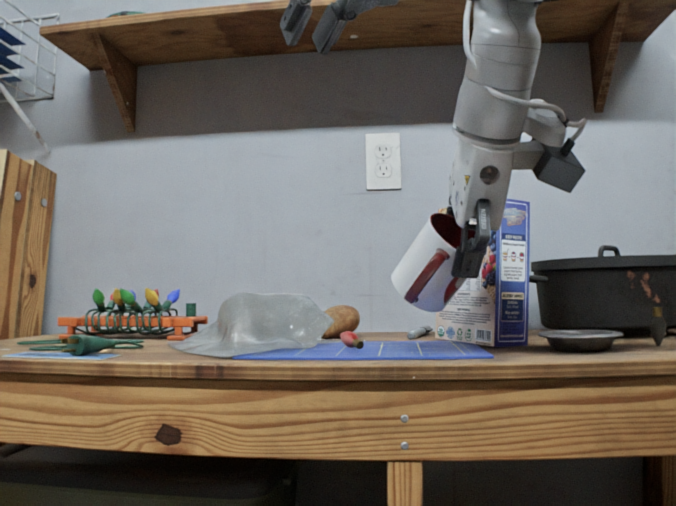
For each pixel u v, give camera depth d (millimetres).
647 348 672
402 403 607
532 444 588
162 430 635
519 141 591
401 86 1150
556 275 866
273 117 1177
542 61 1120
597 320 817
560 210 1096
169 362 635
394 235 1131
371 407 610
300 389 620
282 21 498
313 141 1163
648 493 1010
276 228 1160
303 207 1156
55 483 710
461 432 597
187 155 1193
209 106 1195
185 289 1174
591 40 1089
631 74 1097
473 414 597
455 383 602
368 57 1162
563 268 847
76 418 649
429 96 1142
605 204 1087
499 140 586
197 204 1183
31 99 1249
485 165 580
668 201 1072
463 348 725
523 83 544
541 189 1104
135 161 1206
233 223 1171
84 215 1212
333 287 1138
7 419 659
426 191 1130
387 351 709
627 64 1099
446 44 1135
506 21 531
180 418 634
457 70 1139
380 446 606
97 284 1198
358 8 488
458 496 1081
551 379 590
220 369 624
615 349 677
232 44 1125
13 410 659
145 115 1211
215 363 627
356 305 1131
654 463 989
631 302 796
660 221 1071
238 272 1163
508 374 588
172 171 1195
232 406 628
